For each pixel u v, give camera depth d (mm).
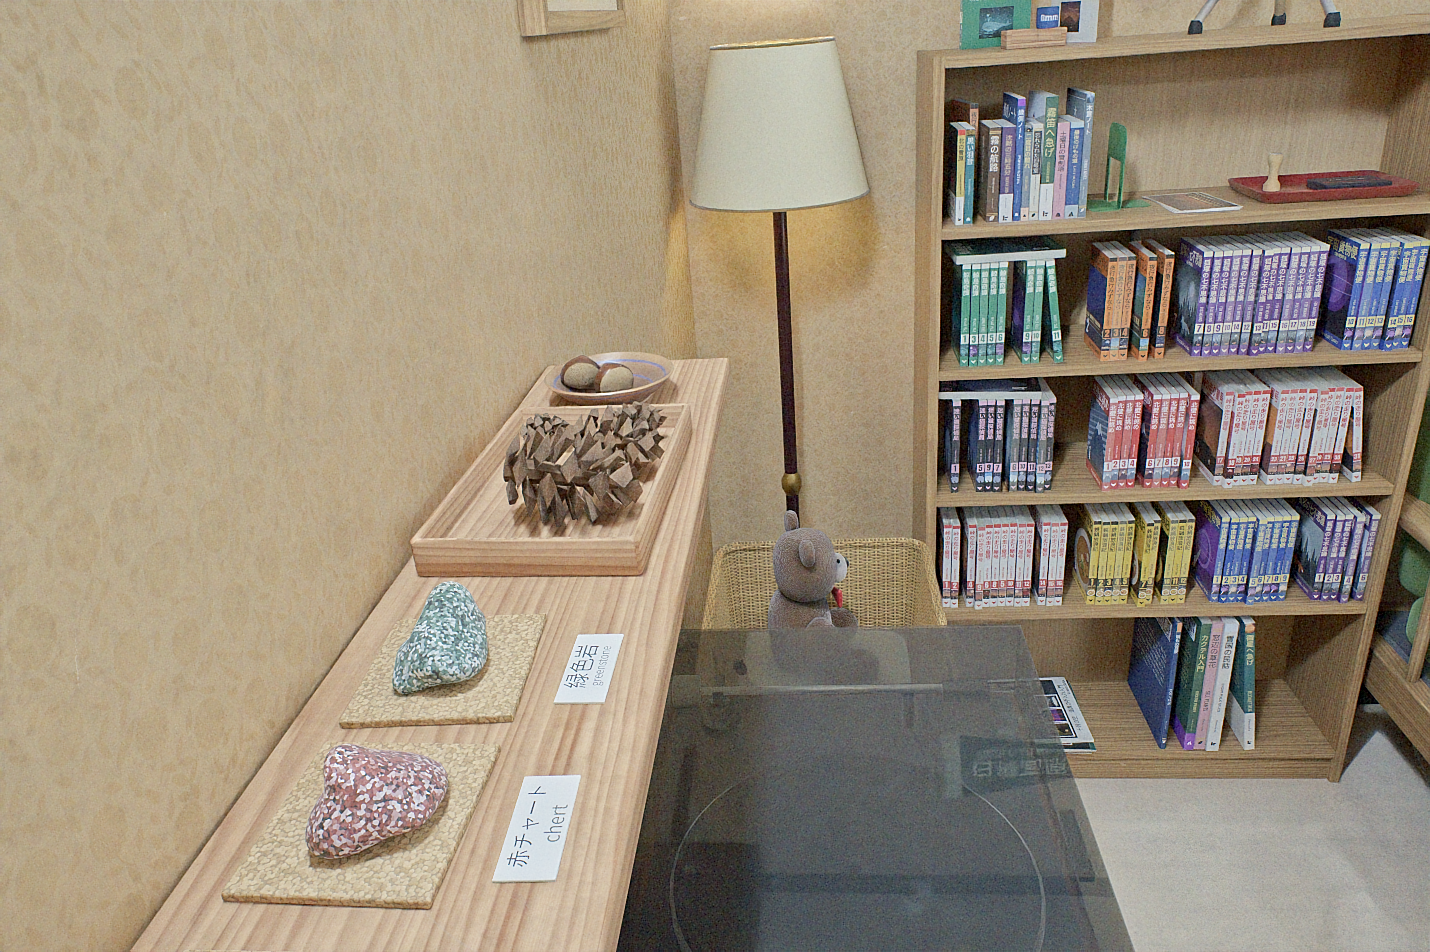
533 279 853
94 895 323
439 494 627
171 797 362
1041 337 1811
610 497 569
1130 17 1710
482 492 633
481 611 483
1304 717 2073
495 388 743
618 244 1234
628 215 1308
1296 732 2034
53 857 306
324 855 353
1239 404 1719
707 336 2002
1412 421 1694
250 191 426
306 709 447
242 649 409
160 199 367
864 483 2103
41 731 303
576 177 1023
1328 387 1706
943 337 1901
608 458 577
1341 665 1943
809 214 1889
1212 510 1864
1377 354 1657
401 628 496
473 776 393
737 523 2166
